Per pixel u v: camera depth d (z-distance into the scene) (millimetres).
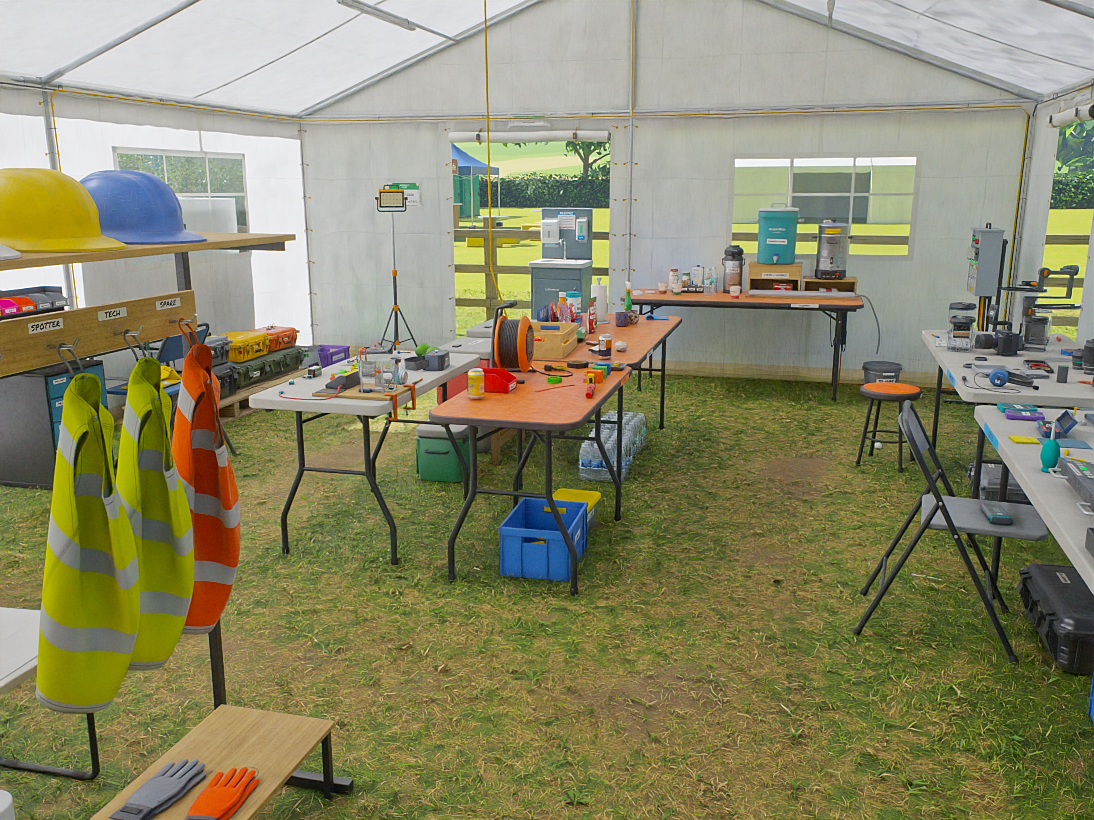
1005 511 3392
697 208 7912
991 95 7223
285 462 5671
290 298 8658
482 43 8108
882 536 4488
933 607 3743
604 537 4468
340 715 2983
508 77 8116
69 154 6047
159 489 2209
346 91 8510
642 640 3465
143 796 2217
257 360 7132
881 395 5412
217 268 7581
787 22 7470
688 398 7352
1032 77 6613
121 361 6594
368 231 8713
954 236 7464
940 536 4480
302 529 4571
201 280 7393
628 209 8053
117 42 5616
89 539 2042
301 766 2727
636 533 4519
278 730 2514
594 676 3202
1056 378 4284
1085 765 2747
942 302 7592
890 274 7642
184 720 2963
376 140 8500
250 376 6977
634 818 2503
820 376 7958
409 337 8839
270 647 3419
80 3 5098
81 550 2039
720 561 4187
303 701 3064
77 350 2026
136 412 2099
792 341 7954
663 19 7692
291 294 8670
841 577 4021
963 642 3462
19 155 5675
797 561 4189
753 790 2619
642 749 2803
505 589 3874
